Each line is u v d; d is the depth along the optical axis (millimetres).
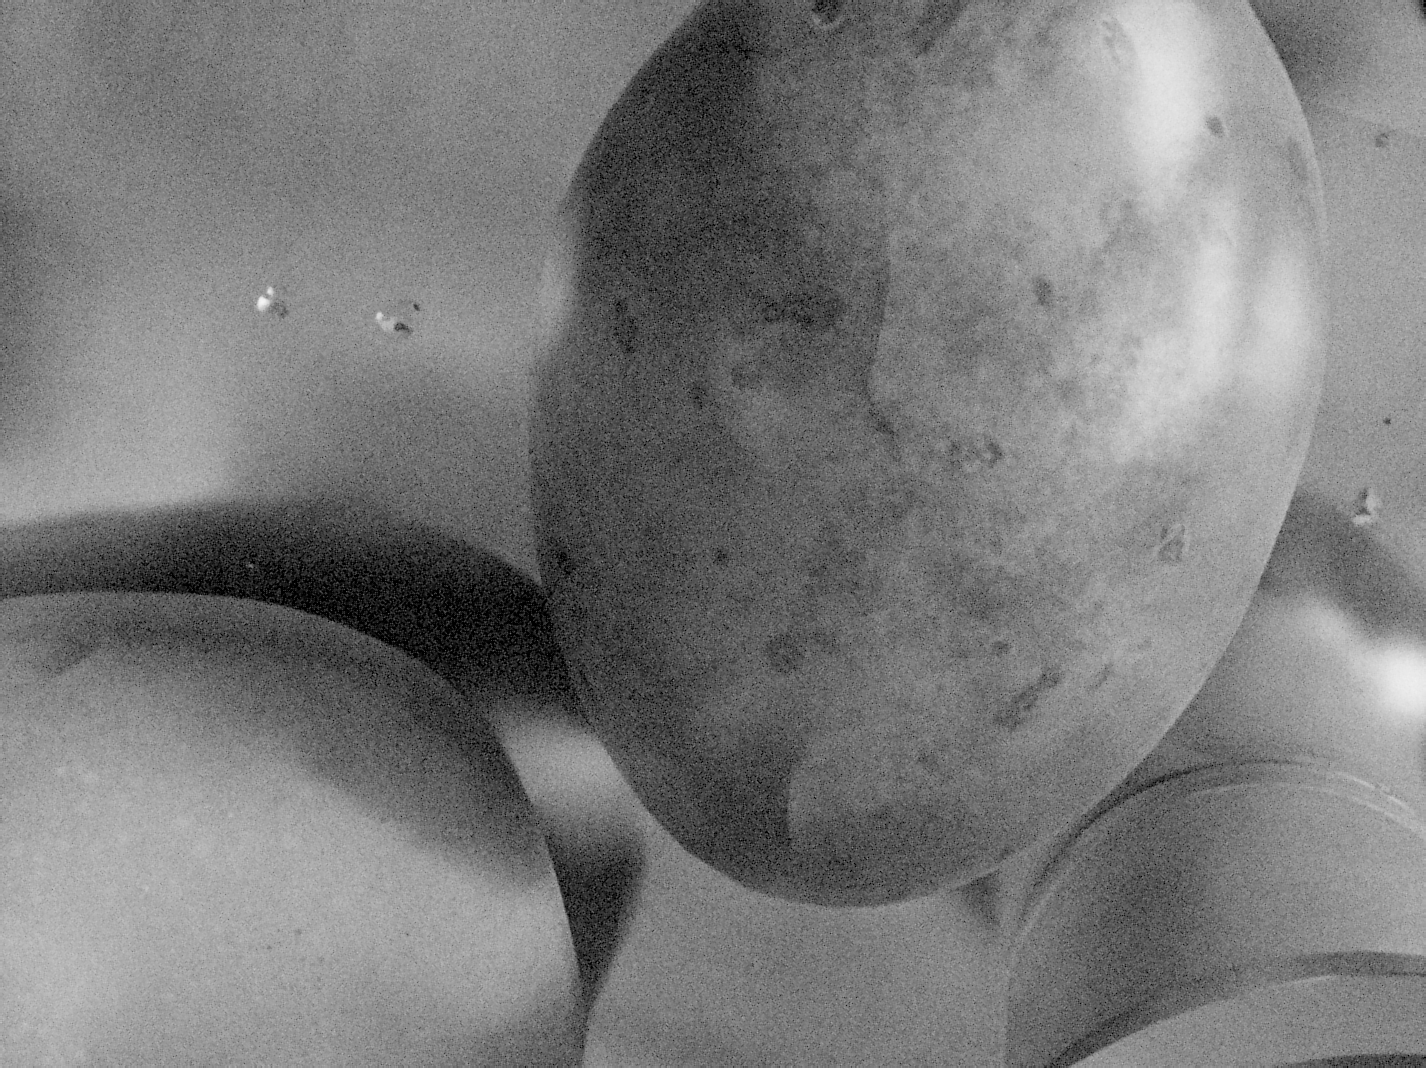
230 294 268
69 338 271
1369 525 261
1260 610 264
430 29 259
